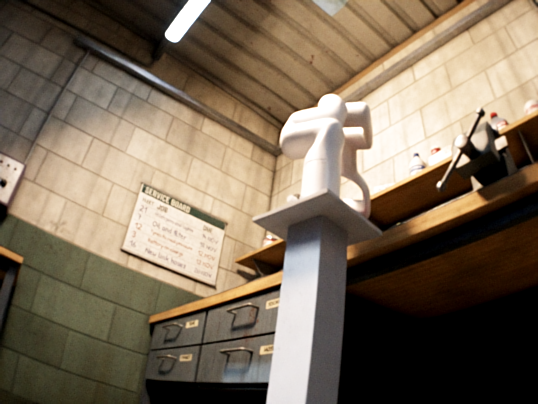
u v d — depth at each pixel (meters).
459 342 1.353
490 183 0.785
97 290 2.004
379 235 0.928
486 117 1.672
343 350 1.185
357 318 1.274
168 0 2.548
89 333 1.884
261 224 0.952
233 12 2.585
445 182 0.795
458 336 1.370
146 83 2.708
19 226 1.839
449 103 1.915
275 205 2.949
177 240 2.417
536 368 1.030
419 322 1.481
